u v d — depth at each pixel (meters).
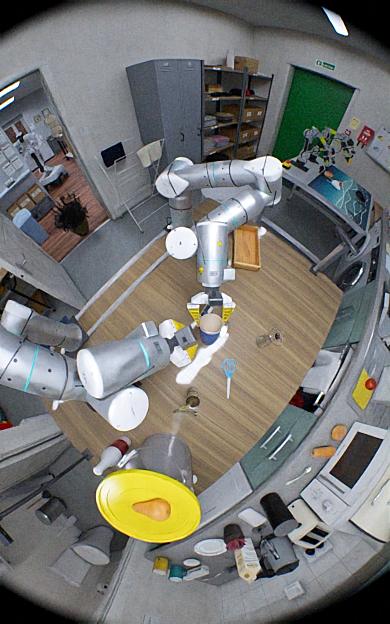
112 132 1.146
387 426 0.441
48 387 0.247
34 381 0.226
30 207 2.053
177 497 0.300
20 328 0.442
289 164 1.060
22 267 0.785
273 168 0.378
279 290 0.854
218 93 1.151
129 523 0.261
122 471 0.327
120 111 0.984
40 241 2.095
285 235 1.670
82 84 0.525
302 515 0.299
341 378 0.662
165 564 0.264
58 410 0.709
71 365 0.306
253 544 0.323
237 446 0.633
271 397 0.696
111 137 1.189
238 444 0.636
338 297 0.821
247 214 0.510
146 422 0.692
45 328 0.566
